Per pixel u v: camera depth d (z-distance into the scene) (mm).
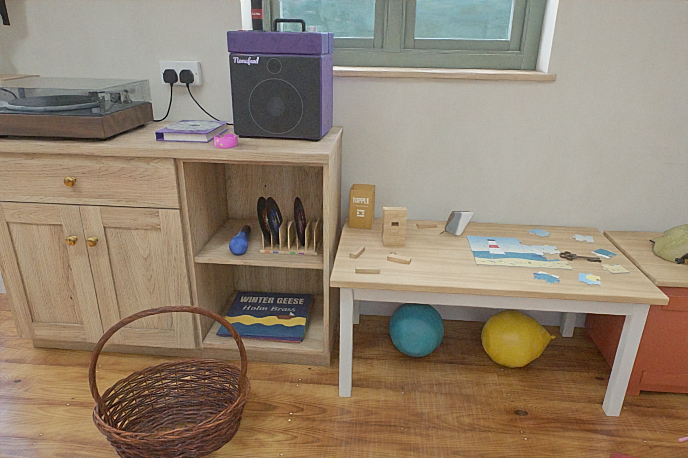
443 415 1630
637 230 1971
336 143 1679
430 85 1835
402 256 1636
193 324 1777
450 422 1601
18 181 1618
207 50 1859
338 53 1964
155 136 1671
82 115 1537
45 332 1839
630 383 1706
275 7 1942
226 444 1503
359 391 1733
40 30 1885
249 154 1501
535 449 1502
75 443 1499
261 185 1997
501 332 1780
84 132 1552
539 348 1786
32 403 1655
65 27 1873
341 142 1909
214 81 1899
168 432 1335
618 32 1716
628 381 1582
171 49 1869
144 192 1594
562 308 1518
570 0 1693
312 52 1520
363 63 1970
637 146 1852
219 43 1846
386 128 1908
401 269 1581
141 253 1687
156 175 1568
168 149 1517
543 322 2138
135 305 1769
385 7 1889
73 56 1911
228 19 1812
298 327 1876
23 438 1514
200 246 1755
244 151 1499
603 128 1838
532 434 1559
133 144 1552
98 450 1475
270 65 1554
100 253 1692
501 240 1803
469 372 1838
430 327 1814
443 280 1515
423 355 1861
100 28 1863
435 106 1862
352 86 1861
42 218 1662
